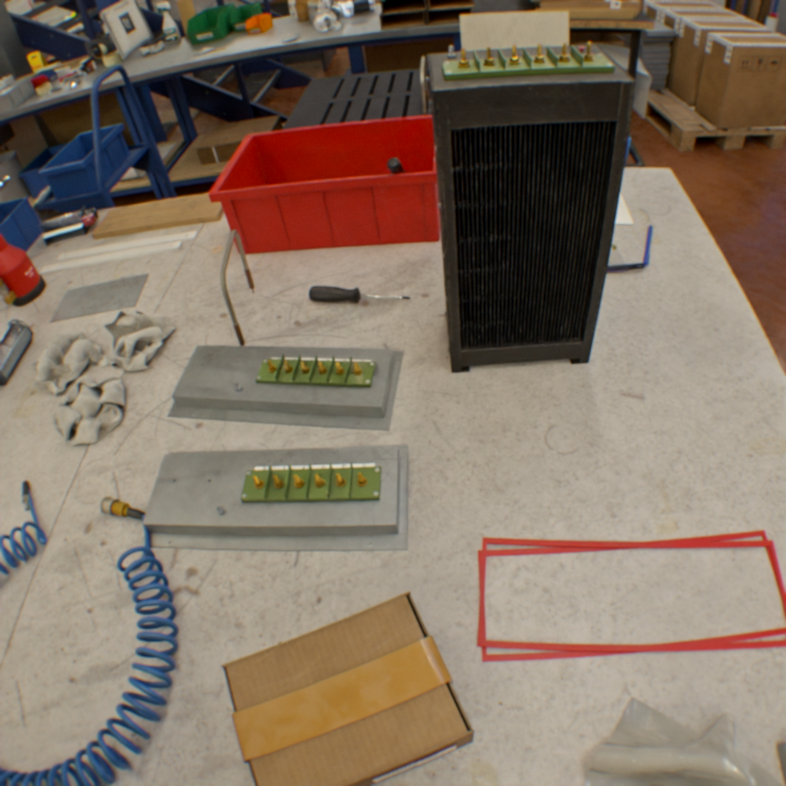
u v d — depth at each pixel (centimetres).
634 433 78.4
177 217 136.5
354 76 164.5
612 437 78.5
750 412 77.7
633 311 95.6
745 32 276.6
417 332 98.4
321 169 135.6
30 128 362.5
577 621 61.6
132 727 53.3
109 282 123.5
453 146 66.1
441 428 83.6
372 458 77.9
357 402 85.2
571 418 81.8
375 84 163.4
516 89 56.1
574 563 66.6
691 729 50.8
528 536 70.1
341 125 126.1
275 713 48.7
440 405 86.7
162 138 374.0
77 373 100.6
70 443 88.9
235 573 71.2
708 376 83.5
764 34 268.5
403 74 160.1
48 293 125.4
